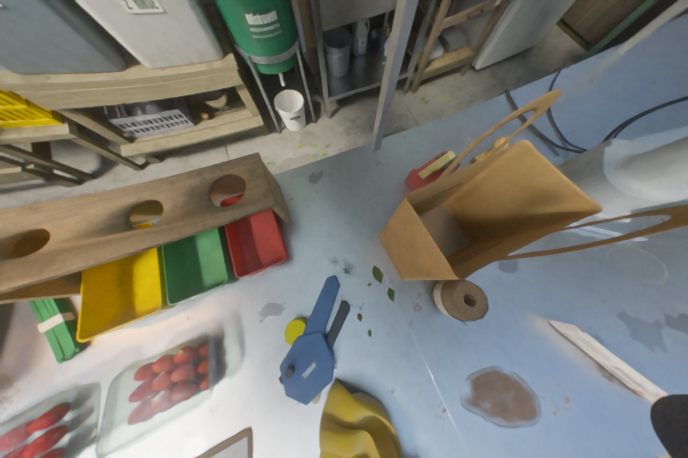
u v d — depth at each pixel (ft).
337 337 1.333
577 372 1.316
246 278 1.445
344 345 1.319
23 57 3.277
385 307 1.395
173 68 3.631
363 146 1.829
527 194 1.020
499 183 1.123
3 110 3.987
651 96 1.977
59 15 3.032
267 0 3.209
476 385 1.269
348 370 1.278
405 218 0.930
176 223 1.110
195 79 3.731
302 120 5.215
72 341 1.303
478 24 5.684
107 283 1.383
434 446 1.186
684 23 2.203
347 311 1.306
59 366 1.303
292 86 5.954
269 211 1.603
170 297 1.280
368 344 1.323
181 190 1.173
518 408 1.247
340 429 1.122
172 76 3.624
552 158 1.732
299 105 5.271
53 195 4.728
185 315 1.369
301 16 5.191
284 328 1.346
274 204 1.158
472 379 1.277
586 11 6.227
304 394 1.148
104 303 1.336
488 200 1.233
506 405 1.248
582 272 1.499
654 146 1.458
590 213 0.852
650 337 1.391
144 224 1.420
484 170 1.159
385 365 1.289
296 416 1.210
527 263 1.510
